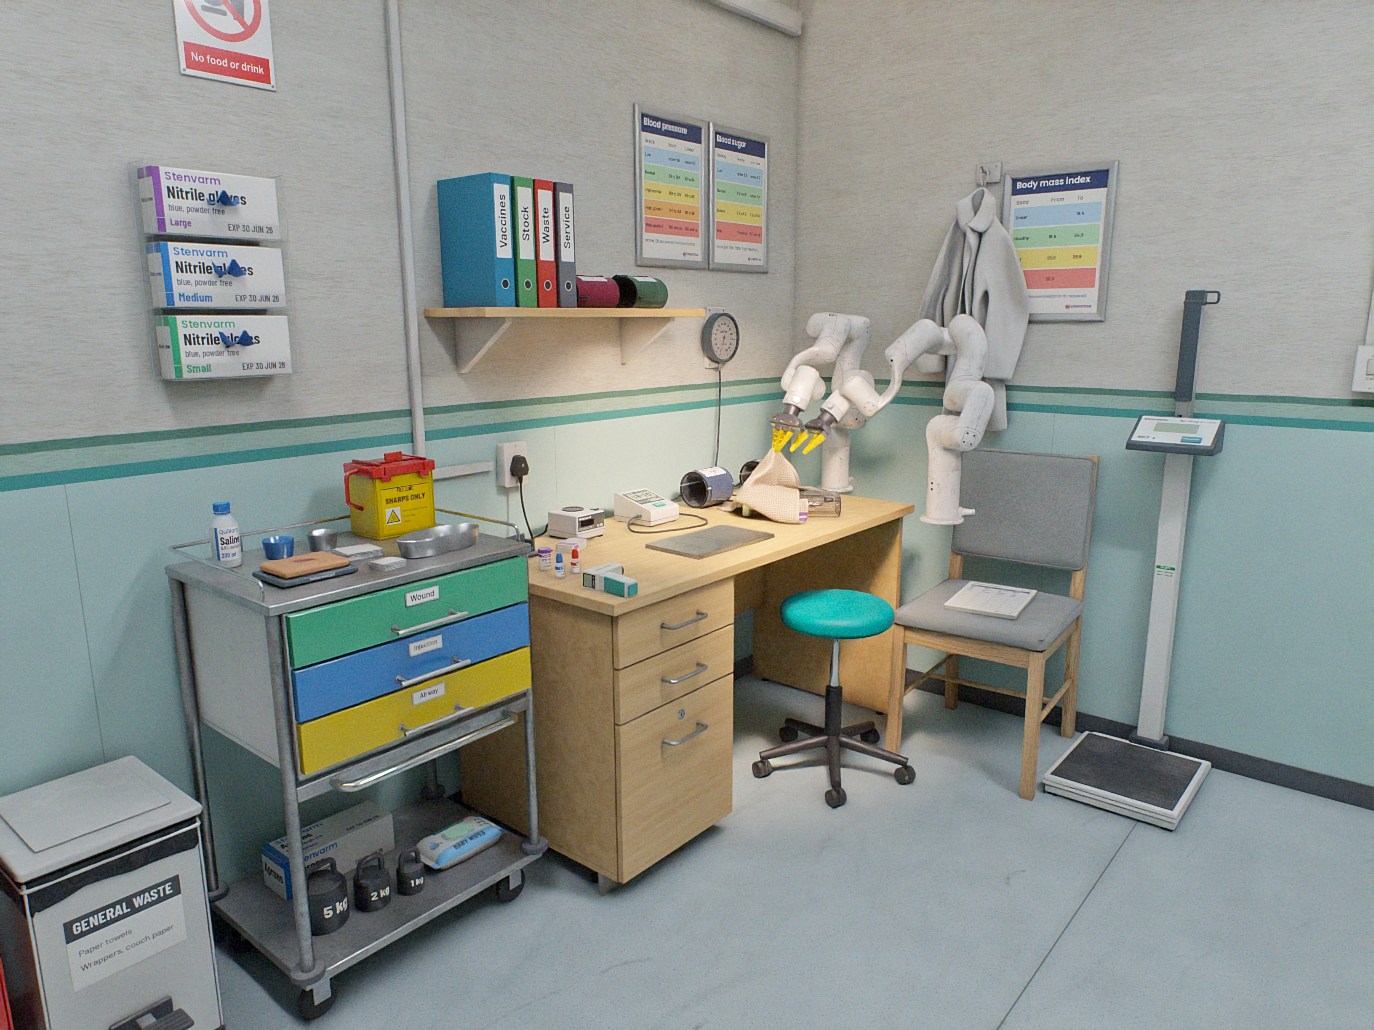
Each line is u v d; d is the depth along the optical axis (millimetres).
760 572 3393
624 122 2703
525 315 2210
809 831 2471
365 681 1717
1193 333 2581
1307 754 2647
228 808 2053
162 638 1899
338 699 1679
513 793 2353
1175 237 2649
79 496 1751
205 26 1810
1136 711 2930
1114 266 2763
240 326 1865
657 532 2631
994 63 2888
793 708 3250
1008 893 2202
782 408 3520
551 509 2678
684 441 3099
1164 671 2782
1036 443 2995
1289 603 2615
